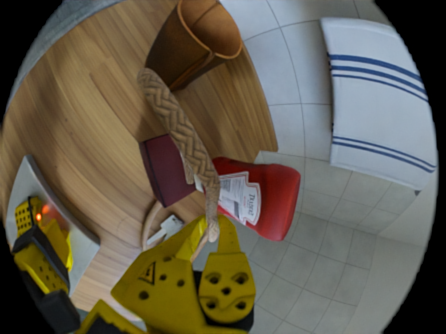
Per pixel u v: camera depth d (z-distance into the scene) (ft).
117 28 0.223
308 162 0.976
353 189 0.725
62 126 0.203
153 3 0.260
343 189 0.828
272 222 0.378
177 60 0.291
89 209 0.338
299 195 1.408
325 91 0.484
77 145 0.276
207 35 0.364
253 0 0.289
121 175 0.444
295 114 0.757
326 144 0.724
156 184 0.415
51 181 0.184
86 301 0.209
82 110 0.262
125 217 0.471
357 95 0.236
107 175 0.396
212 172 0.199
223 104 0.791
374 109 0.195
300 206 1.563
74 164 0.275
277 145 1.070
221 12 0.245
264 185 0.395
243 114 0.957
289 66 0.531
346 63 0.193
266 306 1.049
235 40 0.324
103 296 0.319
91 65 0.223
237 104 0.888
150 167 0.390
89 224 0.334
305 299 0.851
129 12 0.211
